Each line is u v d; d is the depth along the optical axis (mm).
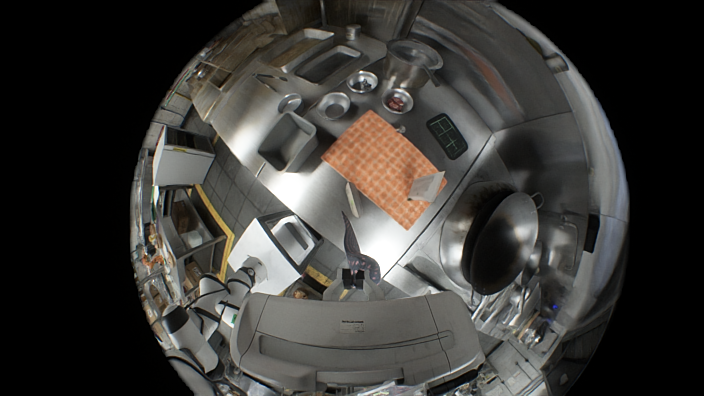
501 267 551
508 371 1623
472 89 347
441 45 219
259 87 281
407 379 53
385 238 492
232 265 577
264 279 622
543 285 885
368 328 85
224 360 927
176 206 477
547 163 304
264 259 611
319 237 1244
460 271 512
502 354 2322
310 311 89
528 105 203
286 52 240
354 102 383
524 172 474
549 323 1070
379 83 375
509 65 125
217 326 192
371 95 384
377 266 152
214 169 869
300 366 51
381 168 441
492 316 750
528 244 475
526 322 1020
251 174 1012
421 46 241
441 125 437
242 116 302
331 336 76
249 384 1246
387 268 515
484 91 313
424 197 316
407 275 534
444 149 457
